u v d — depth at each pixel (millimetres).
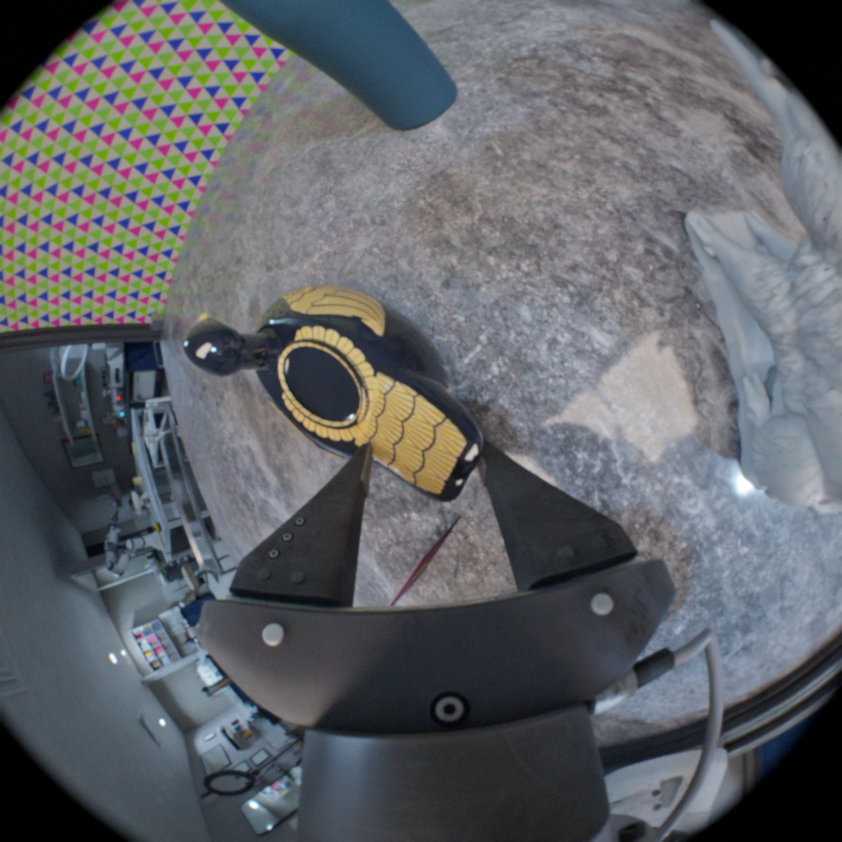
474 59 114
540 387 151
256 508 358
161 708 2231
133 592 3589
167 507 5305
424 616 55
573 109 97
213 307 369
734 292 72
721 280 76
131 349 1936
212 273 369
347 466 126
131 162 240
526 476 105
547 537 76
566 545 72
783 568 58
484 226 151
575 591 54
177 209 411
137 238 389
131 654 2683
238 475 376
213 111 269
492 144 134
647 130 76
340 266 217
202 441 457
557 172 119
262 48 190
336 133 201
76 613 1473
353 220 204
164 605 3953
